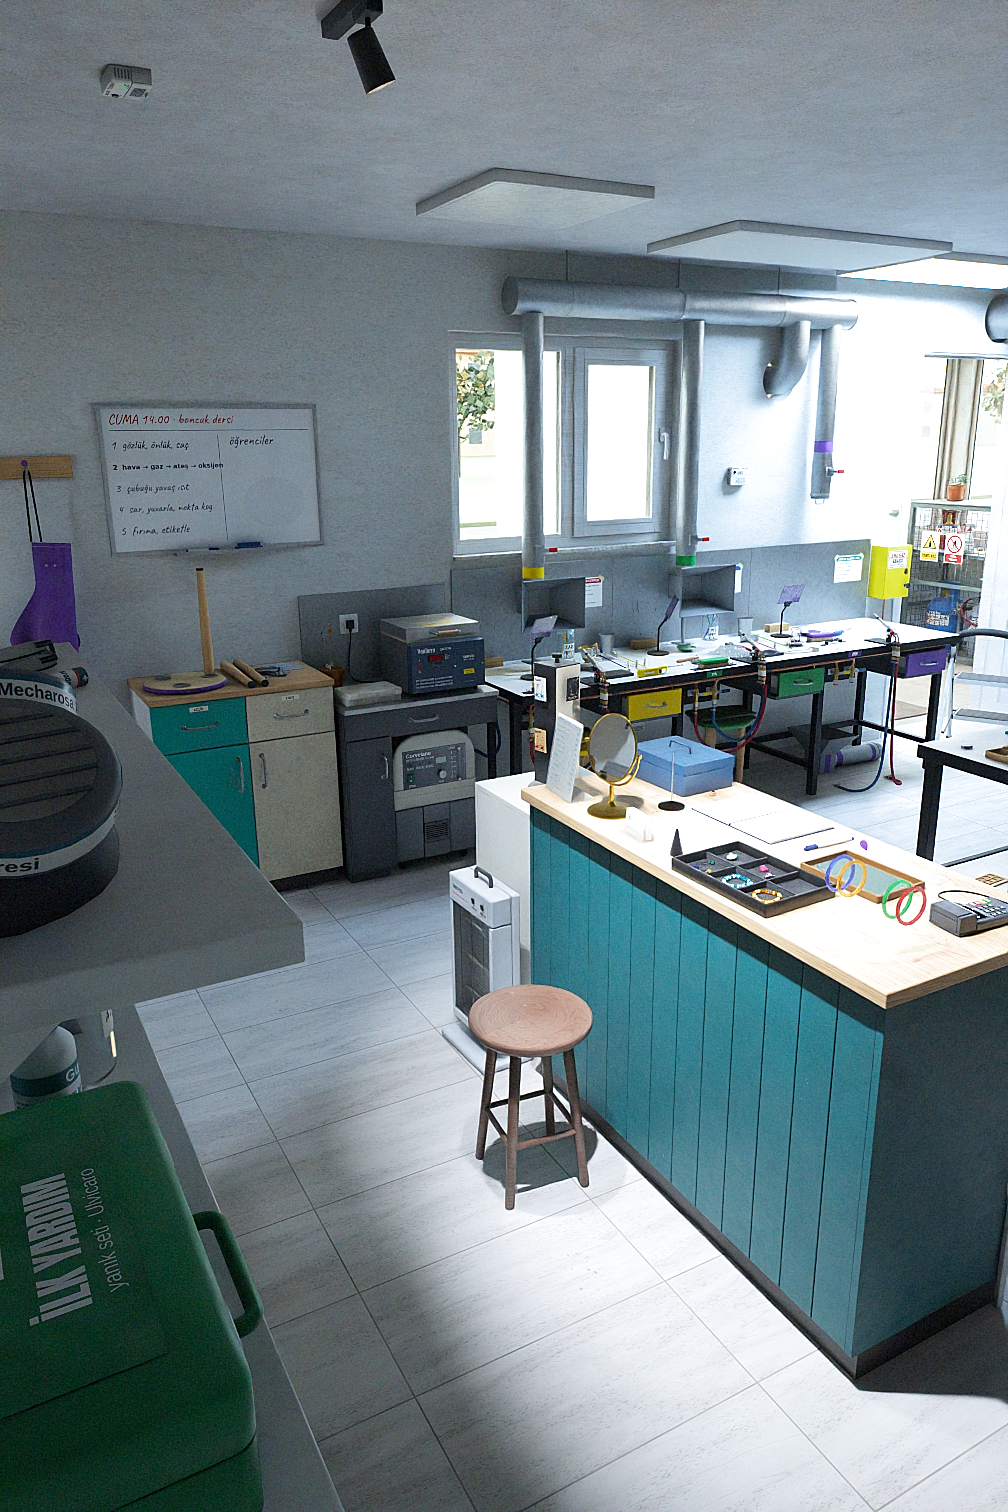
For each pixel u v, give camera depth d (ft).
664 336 16.963
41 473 13.095
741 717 17.597
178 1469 1.476
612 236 14.418
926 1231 6.943
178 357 13.584
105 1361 1.542
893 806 17.771
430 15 6.771
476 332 15.644
